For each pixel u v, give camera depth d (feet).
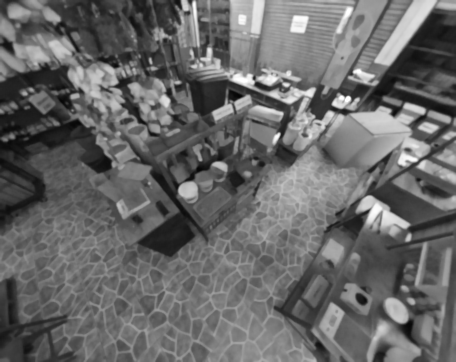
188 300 5.144
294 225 6.773
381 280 3.146
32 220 6.930
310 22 11.592
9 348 3.419
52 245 6.242
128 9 3.608
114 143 6.812
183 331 4.653
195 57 13.261
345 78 7.045
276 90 8.829
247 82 9.584
